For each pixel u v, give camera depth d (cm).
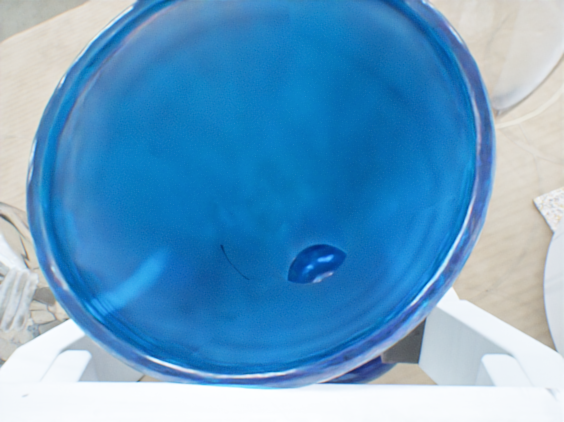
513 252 29.6
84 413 5.6
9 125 41.7
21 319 19.2
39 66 43.9
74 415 5.6
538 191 30.4
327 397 5.9
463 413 5.6
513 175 31.0
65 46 44.2
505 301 28.8
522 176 30.9
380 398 5.9
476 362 8.4
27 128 41.0
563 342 25.7
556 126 31.5
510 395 6.0
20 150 40.2
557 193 29.9
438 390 6.0
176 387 6.1
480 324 8.4
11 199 38.4
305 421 5.5
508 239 29.9
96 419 5.6
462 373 8.8
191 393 6.0
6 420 5.6
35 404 5.8
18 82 43.6
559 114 31.7
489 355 7.6
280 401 5.8
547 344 27.8
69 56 43.5
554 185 30.4
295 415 5.6
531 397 5.9
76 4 134.4
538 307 28.4
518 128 32.0
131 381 9.5
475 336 8.3
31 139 40.4
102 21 44.5
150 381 31.2
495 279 29.3
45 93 42.3
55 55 44.0
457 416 5.6
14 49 45.7
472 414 5.6
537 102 32.3
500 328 8.3
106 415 5.6
